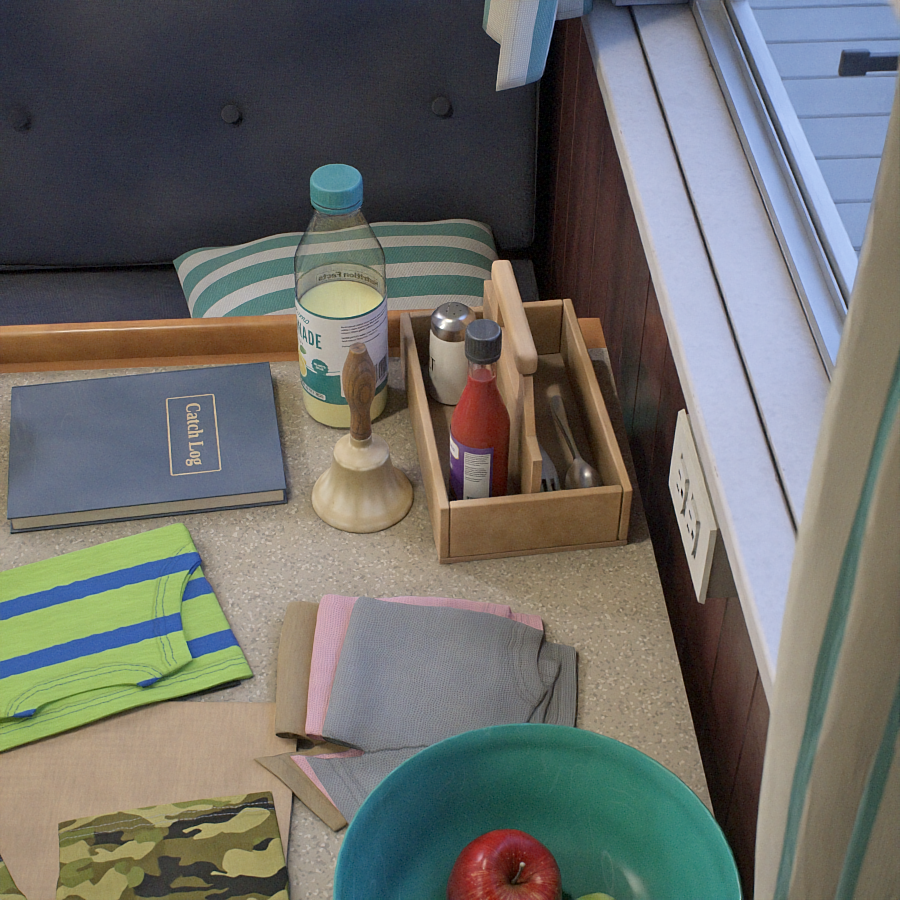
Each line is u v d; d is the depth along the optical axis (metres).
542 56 1.317
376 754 1.144
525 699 1.182
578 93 1.742
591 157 1.673
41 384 1.423
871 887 0.492
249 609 1.264
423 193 1.939
